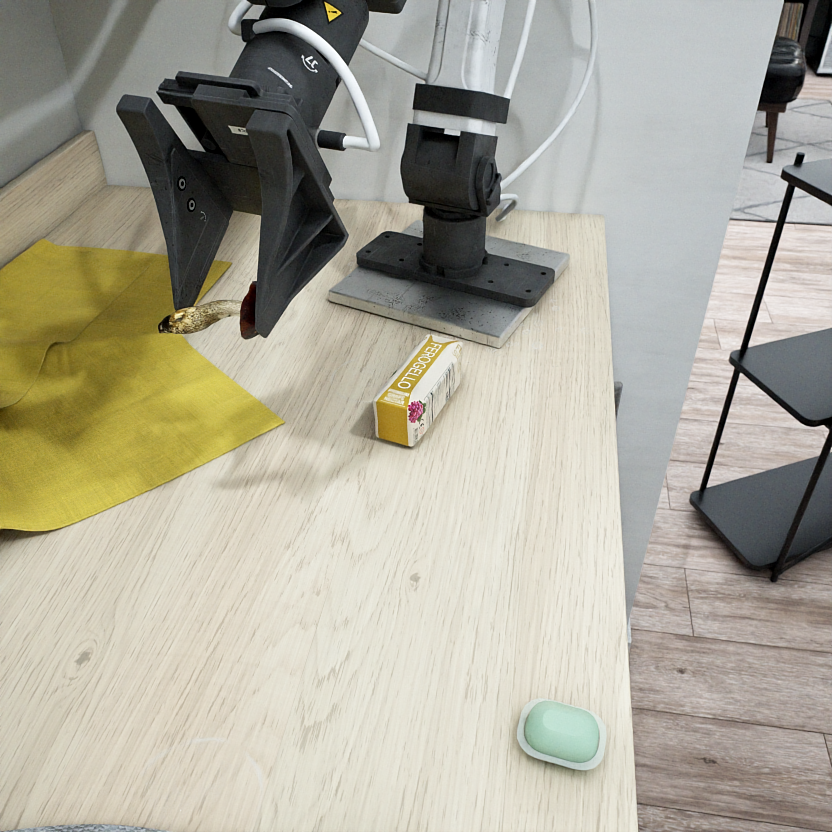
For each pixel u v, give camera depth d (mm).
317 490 595
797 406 1461
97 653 484
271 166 413
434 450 631
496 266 819
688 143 910
